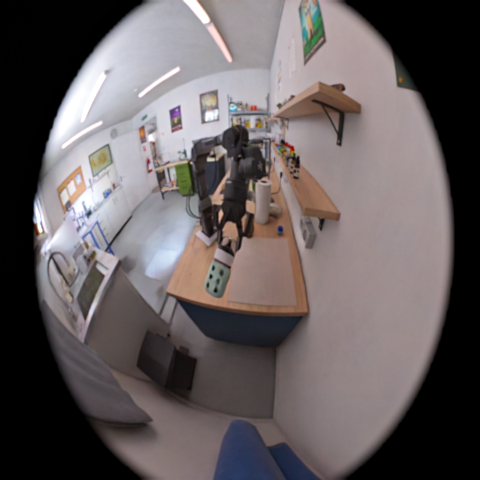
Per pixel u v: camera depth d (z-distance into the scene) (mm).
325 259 378
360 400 72
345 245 266
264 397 683
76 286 274
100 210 1505
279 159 683
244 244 720
